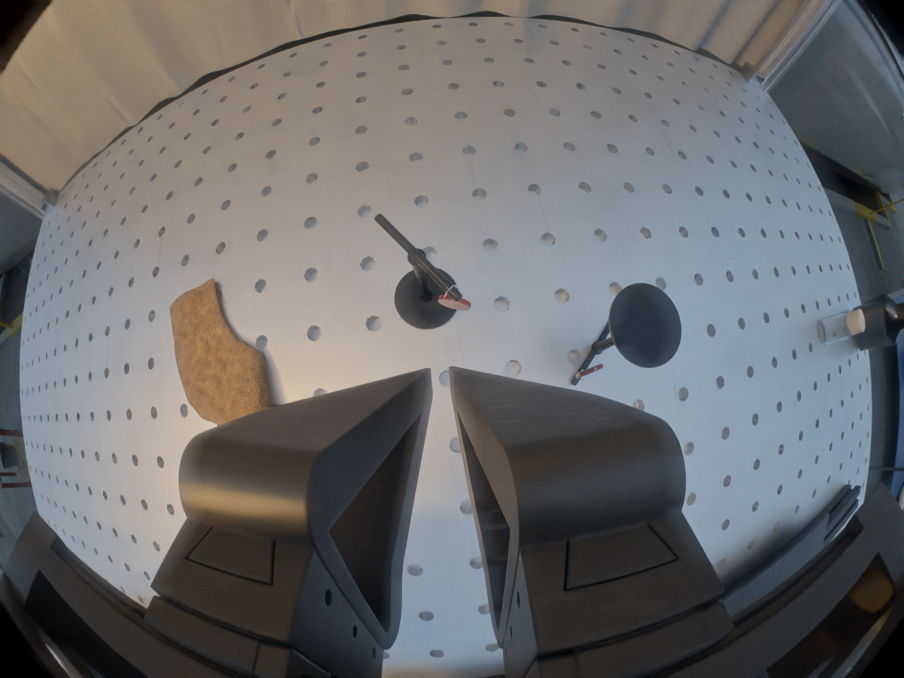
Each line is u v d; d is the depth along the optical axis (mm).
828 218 312
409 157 298
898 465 747
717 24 289
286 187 291
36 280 277
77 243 286
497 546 59
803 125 676
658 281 290
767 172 315
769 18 201
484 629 228
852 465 244
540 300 275
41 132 153
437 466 254
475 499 69
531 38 336
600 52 337
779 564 187
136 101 286
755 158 318
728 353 271
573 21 516
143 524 230
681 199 297
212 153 301
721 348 271
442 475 252
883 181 721
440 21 341
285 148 299
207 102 319
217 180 294
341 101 310
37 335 260
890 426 1031
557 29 344
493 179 293
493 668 219
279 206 288
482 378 79
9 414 930
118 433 247
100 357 260
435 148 298
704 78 344
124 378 257
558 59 329
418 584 236
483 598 234
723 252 288
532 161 298
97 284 275
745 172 311
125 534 225
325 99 311
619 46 343
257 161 297
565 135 305
